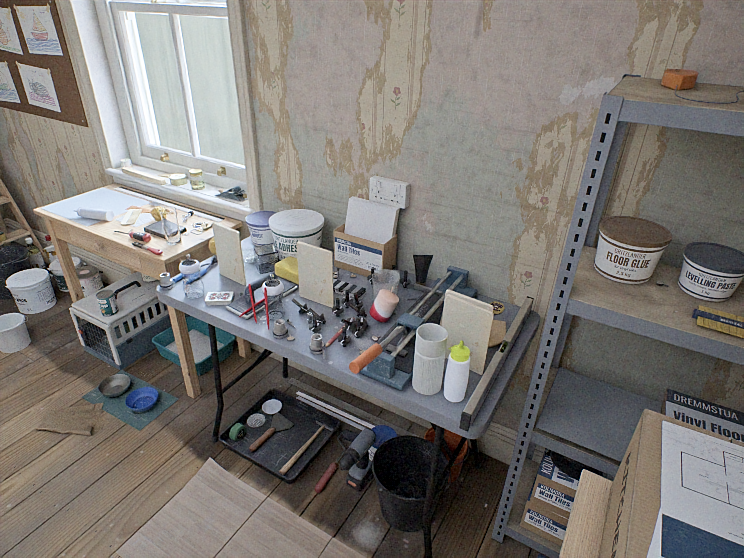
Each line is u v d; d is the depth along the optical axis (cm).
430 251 181.6
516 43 136.7
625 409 151.2
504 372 139.3
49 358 258.2
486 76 144.6
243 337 157.1
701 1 112.9
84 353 262.2
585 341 164.8
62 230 232.0
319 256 158.3
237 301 165.0
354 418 225.7
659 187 133.7
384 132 170.2
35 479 195.7
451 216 170.8
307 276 165.2
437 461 149.3
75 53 236.8
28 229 334.9
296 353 146.2
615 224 130.7
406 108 162.1
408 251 186.9
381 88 163.7
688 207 132.1
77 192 296.1
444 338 127.7
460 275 169.9
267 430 215.2
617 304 120.1
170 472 199.5
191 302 167.1
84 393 236.8
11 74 276.6
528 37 134.5
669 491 82.2
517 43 136.5
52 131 281.2
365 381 135.4
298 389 241.4
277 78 183.8
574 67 131.9
